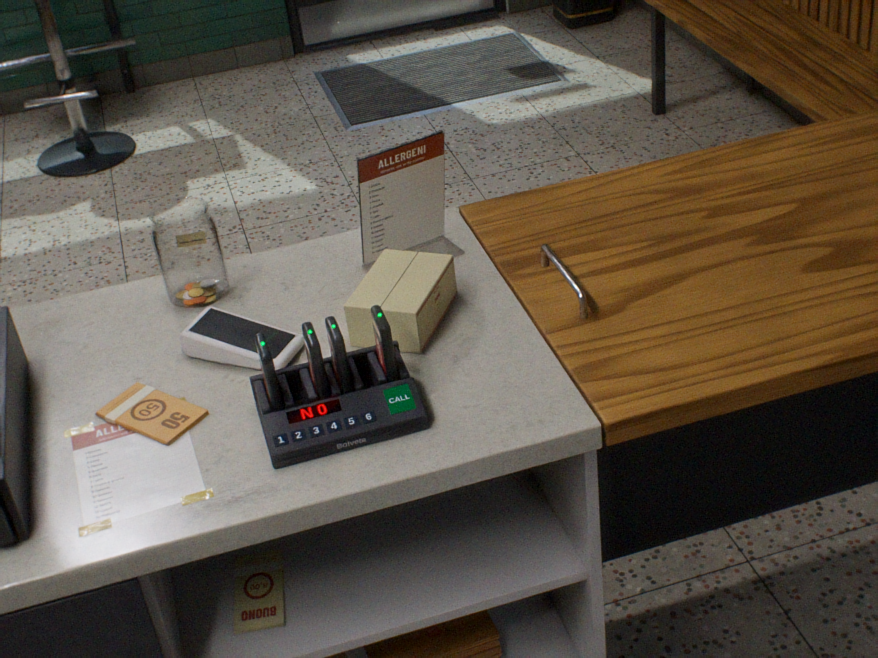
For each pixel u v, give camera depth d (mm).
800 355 1640
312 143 4632
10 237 4230
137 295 1943
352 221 4084
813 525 2699
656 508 2465
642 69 4911
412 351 1731
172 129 4872
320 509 1496
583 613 1831
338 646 1681
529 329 1755
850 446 2539
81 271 3981
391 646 1897
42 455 1620
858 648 2407
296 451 1541
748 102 4554
